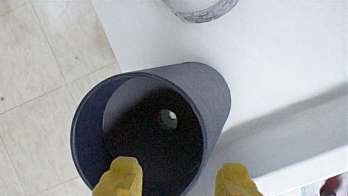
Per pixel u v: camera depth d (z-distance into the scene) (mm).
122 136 440
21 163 1611
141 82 425
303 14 608
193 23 636
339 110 593
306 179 551
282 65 620
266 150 594
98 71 1526
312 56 612
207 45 635
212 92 456
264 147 601
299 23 611
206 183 596
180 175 422
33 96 1577
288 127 611
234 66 632
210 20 622
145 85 428
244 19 623
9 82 1587
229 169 273
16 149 1609
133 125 448
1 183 1633
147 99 443
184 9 636
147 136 454
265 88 627
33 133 1591
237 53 629
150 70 373
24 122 1592
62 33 1535
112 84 380
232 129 641
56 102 1564
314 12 606
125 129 443
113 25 656
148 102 446
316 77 614
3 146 1616
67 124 1565
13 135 1605
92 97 364
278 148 587
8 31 1568
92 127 402
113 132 435
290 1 610
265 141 609
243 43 626
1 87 1594
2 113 1604
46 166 1595
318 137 571
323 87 613
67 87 1551
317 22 606
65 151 1576
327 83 612
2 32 1573
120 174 271
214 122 399
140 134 451
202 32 635
